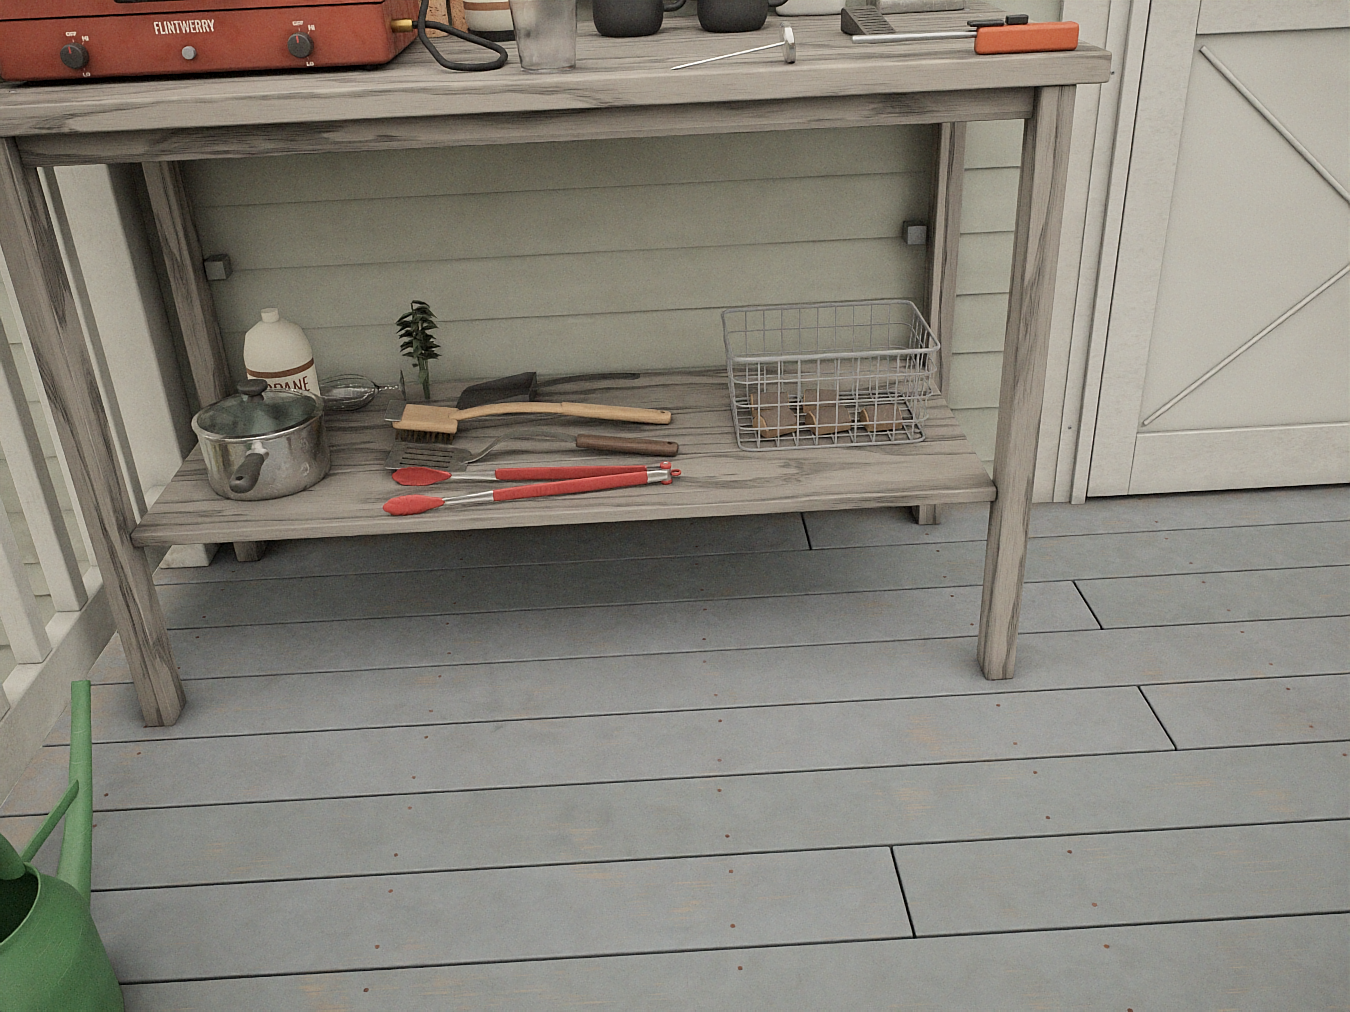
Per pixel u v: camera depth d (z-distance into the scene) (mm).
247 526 1652
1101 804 1542
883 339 2106
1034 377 1559
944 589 2001
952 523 2194
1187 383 2148
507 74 1402
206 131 1404
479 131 1416
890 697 1755
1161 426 2185
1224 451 2201
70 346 1508
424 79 1394
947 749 1648
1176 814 1521
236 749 1709
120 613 1670
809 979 1322
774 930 1384
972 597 1976
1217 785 1564
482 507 1673
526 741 1699
